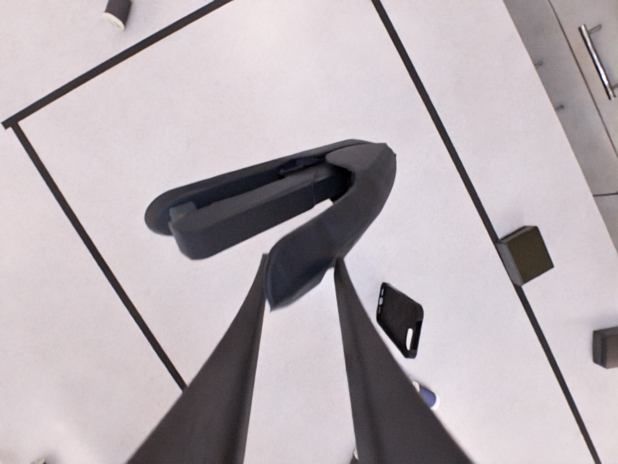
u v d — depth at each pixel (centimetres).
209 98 46.0
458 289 51.2
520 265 48.6
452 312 51.4
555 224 51.3
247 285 48.8
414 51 47.3
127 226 46.8
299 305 49.6
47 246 46.2
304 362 50.5
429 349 51.7
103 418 49.1
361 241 49.4
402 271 50.2
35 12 43.2
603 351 51.6
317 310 49.9
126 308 47.8
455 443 6.1
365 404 7.0
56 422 48.7
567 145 50.3
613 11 50.8
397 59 47.3
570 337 53.4
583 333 53.5
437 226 50.0
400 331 41.1
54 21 43.5
